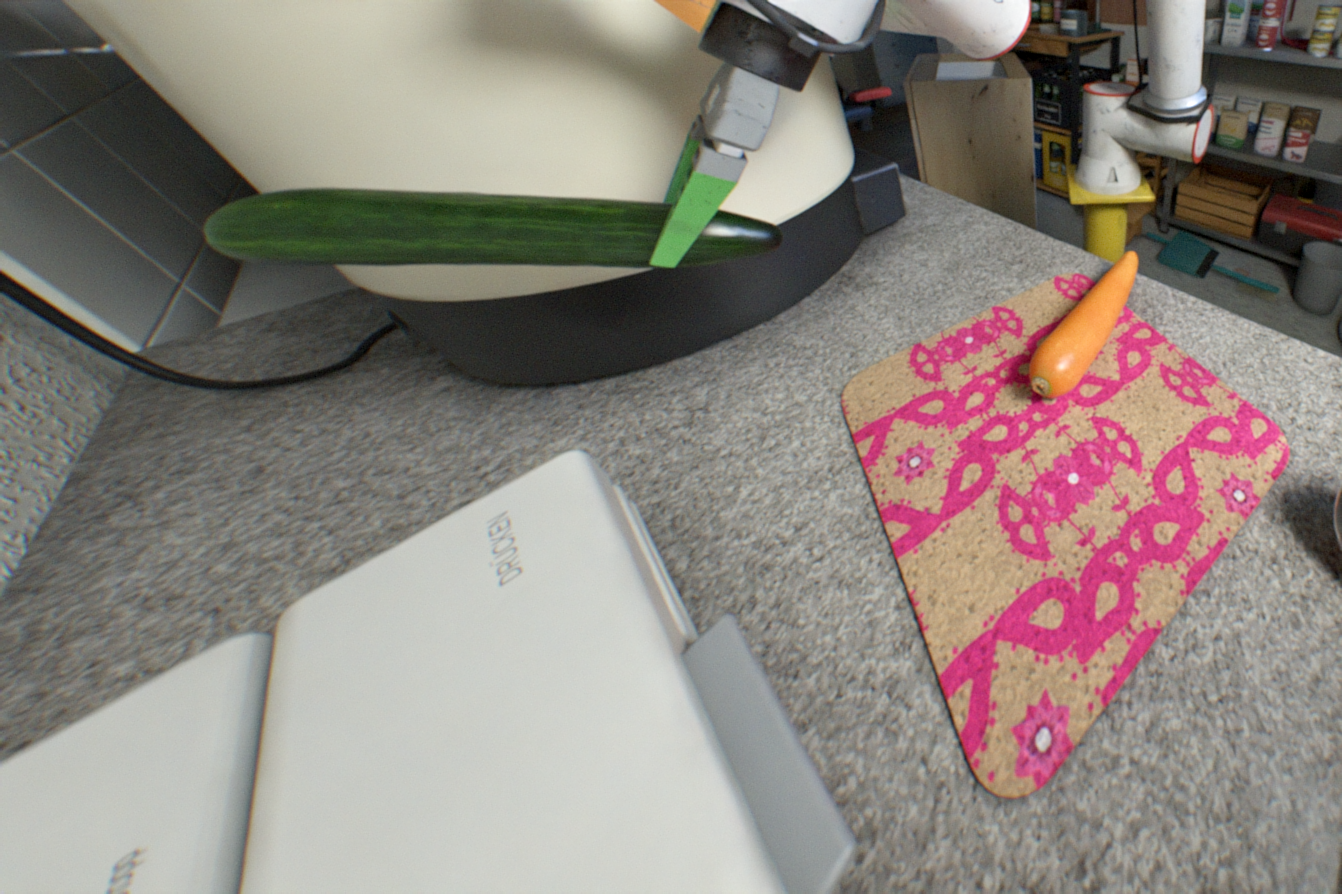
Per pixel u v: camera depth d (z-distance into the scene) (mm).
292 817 127
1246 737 192
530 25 236
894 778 179
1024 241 541
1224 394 346
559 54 246
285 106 214
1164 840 168
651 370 355
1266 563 249
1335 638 222
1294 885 161
